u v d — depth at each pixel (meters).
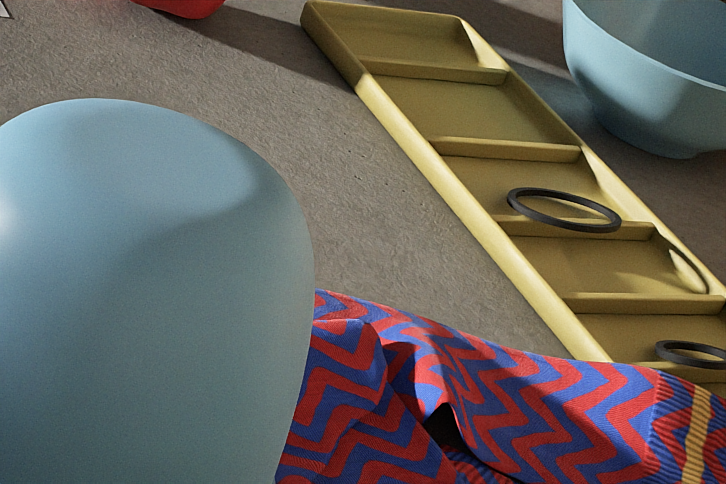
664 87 0.719
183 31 0.719
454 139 0.687
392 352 0.543
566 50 0.764
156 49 0.695
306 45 0.747
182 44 0.707
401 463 0.496
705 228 0.715
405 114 0.710
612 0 0.804
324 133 0.678
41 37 0.672
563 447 0.536
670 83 0.716
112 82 0.658
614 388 0.559
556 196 0.682
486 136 0.717
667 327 0.624
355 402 0.508
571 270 0.638
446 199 0.657
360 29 0.773
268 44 0.735
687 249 0.663
